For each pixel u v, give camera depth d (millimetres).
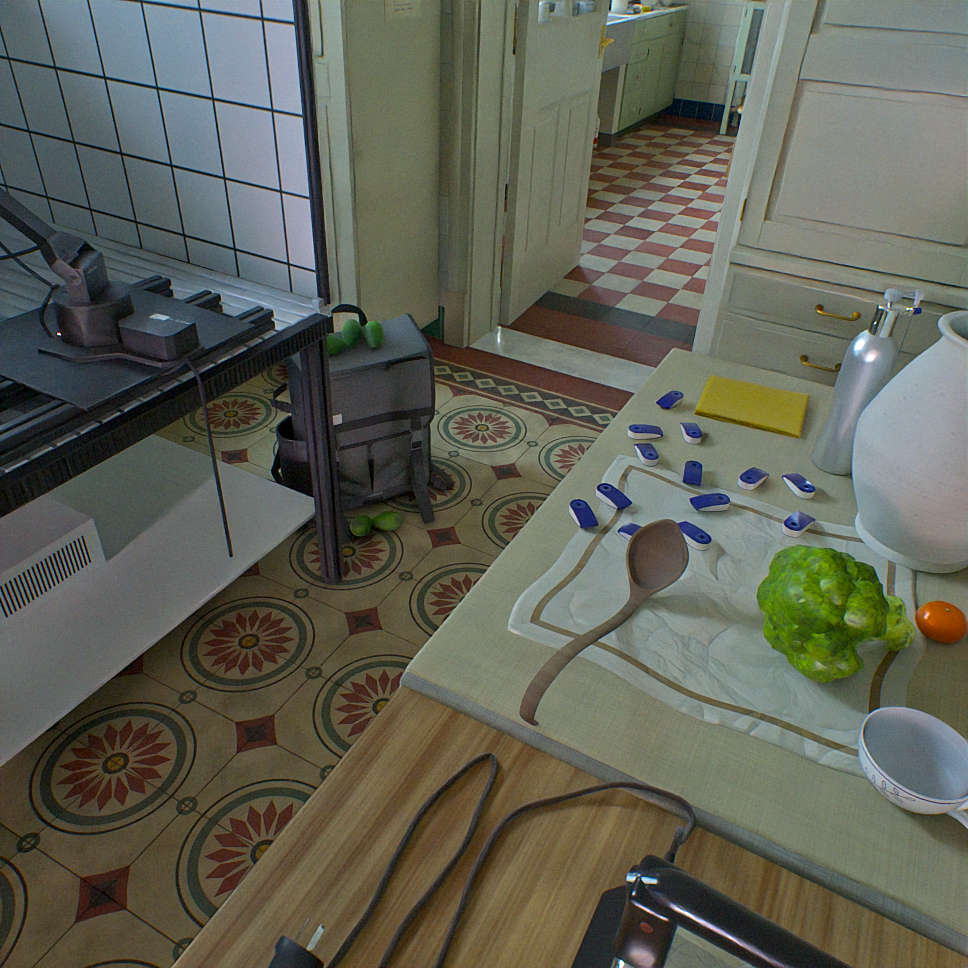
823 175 1994
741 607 983
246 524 2012
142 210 1913
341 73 2446
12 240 1980
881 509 1024
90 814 1624
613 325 3668
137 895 1498
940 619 934
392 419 2319
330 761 1742
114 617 1737
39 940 1431
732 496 1171
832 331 2131
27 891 1498
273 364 1616
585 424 2943
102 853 1560
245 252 1817
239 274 1860
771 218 2103
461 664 889
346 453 2321
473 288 3291
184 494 2102
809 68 1899
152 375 1373
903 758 806
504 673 881
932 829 754
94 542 1828
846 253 2052
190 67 1642
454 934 667
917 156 1885
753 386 1438
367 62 2518
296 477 2335
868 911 700
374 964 646
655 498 1159
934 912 692
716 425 1337
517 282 3547
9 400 1347
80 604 1764
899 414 977
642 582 988
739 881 715
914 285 1984
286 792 1678
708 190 5560
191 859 1556
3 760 1449
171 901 1492
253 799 1663
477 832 740
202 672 1926
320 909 679
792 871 724
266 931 663
